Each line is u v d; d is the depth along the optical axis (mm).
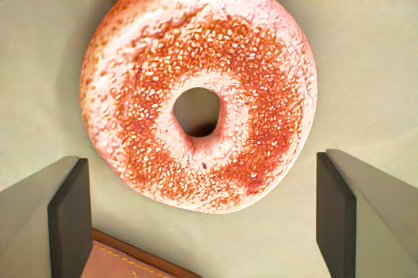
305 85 280
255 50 264
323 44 303
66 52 275
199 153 285
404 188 121
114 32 250
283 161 295
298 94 281
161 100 264
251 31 260
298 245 345
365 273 116
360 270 120
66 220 127
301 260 349
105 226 312
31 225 110
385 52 312
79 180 141
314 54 304
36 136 286
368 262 114
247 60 265
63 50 274
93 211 307
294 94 280
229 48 261
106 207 308
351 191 125
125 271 309
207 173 287
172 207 317
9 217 110
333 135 323
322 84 311
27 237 108
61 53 274
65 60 276
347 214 122
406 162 341
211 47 259
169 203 291
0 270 93
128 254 306
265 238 338
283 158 295
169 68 259
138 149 273
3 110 278
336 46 305
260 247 339
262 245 339
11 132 282
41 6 265
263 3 261
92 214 308
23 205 116
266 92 275
